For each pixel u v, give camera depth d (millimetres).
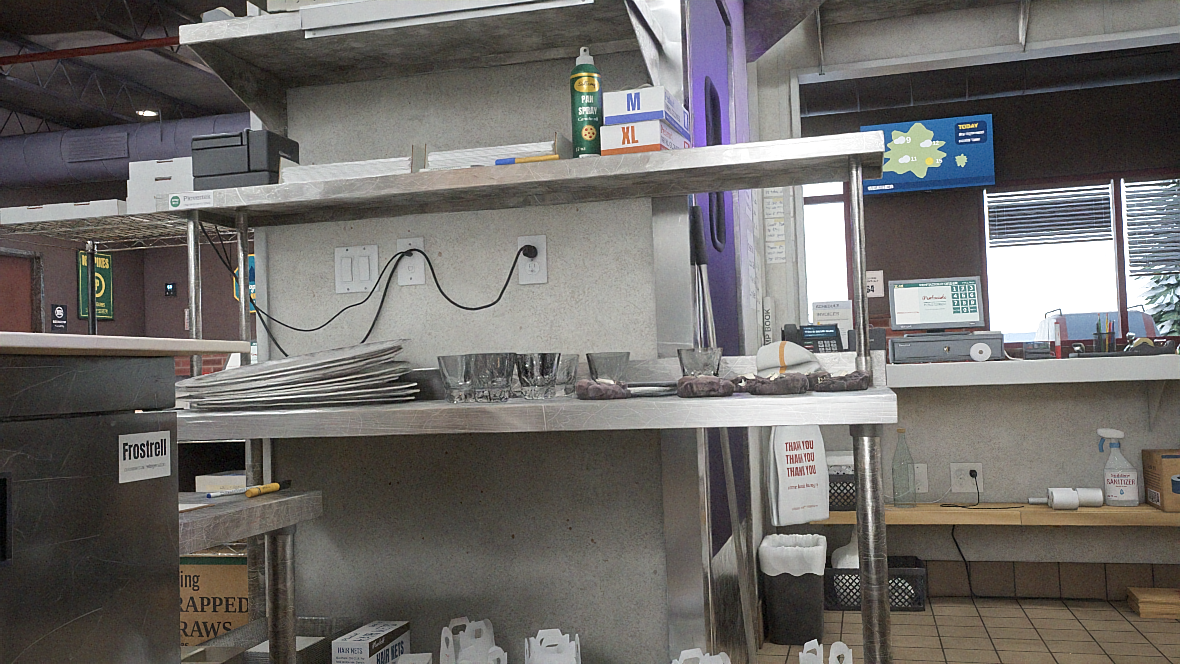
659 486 2449
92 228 3026
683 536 2418
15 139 7801
